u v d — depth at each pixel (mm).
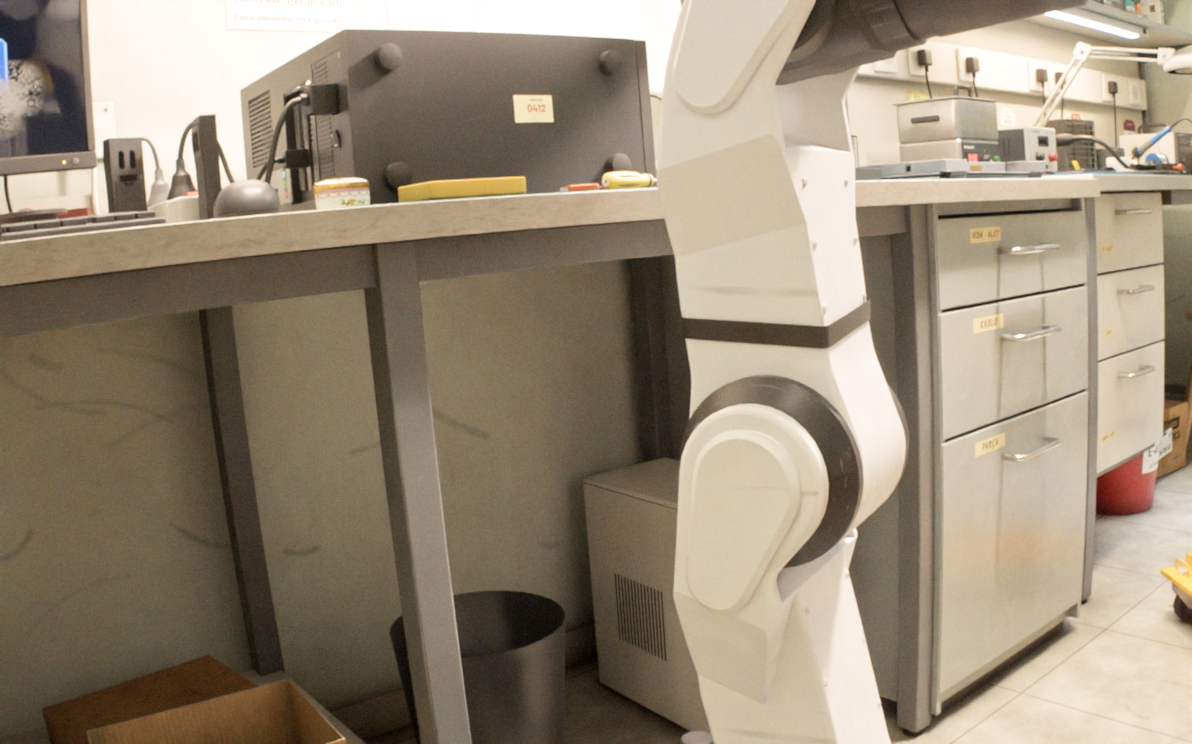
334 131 1022
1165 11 2984
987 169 1600
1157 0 2973
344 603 1627
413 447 941
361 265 904
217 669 1347
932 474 1455
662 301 1882
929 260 1411
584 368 1886
